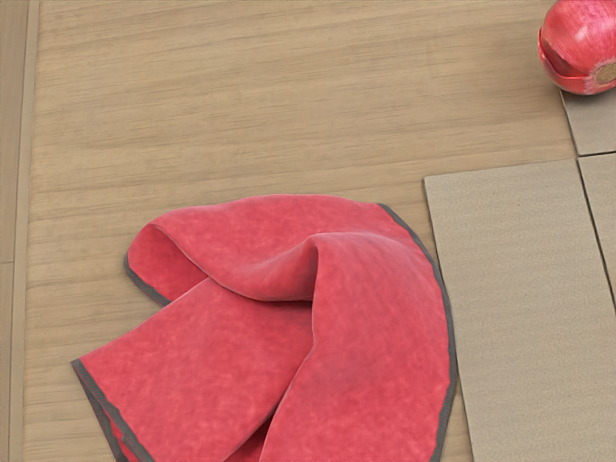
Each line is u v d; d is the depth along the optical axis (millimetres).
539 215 560
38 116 620
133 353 530
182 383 512
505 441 500
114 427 518
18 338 1580
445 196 570
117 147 604
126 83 627
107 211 583
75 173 597
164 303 550
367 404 504
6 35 1887
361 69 620
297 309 529
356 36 633
